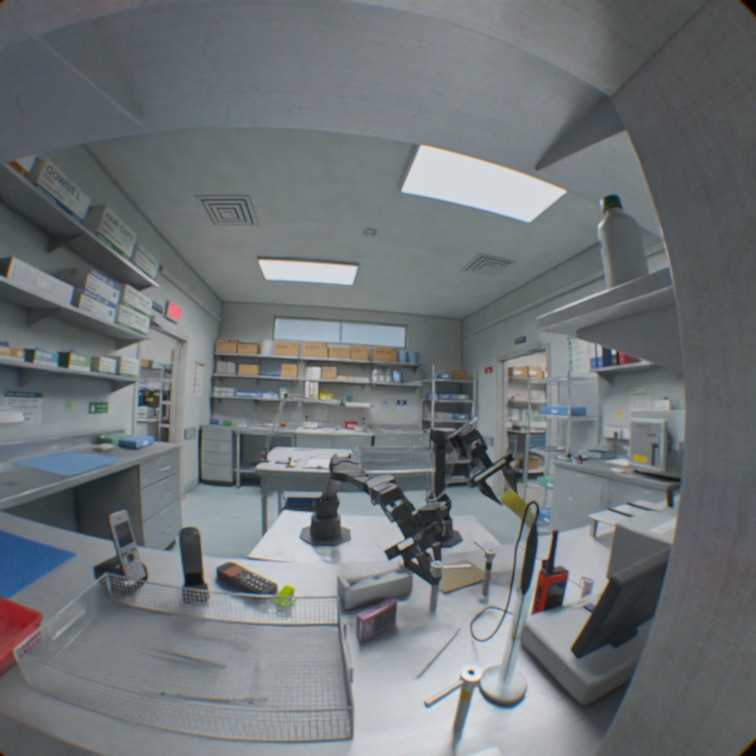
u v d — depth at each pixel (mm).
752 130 59
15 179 706
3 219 837
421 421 5208
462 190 1968
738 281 86
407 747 224
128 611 391
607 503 1621
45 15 59
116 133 346
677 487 580
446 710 280
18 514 1012
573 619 377
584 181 464
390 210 2371
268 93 336
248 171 1840
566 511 1986
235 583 553
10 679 150
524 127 374
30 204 890
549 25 102
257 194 2121
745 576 68
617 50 102
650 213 494
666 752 59
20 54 141
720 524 88
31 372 1132
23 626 236
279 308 4991
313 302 4920
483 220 2393
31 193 825
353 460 941
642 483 1368
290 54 275
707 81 70
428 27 235
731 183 79
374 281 3975
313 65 295
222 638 389
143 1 80
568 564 651
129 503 1602
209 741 199
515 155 441
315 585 612
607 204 328
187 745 185
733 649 59
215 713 243
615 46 100
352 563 730
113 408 2068
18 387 1096
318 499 1082
